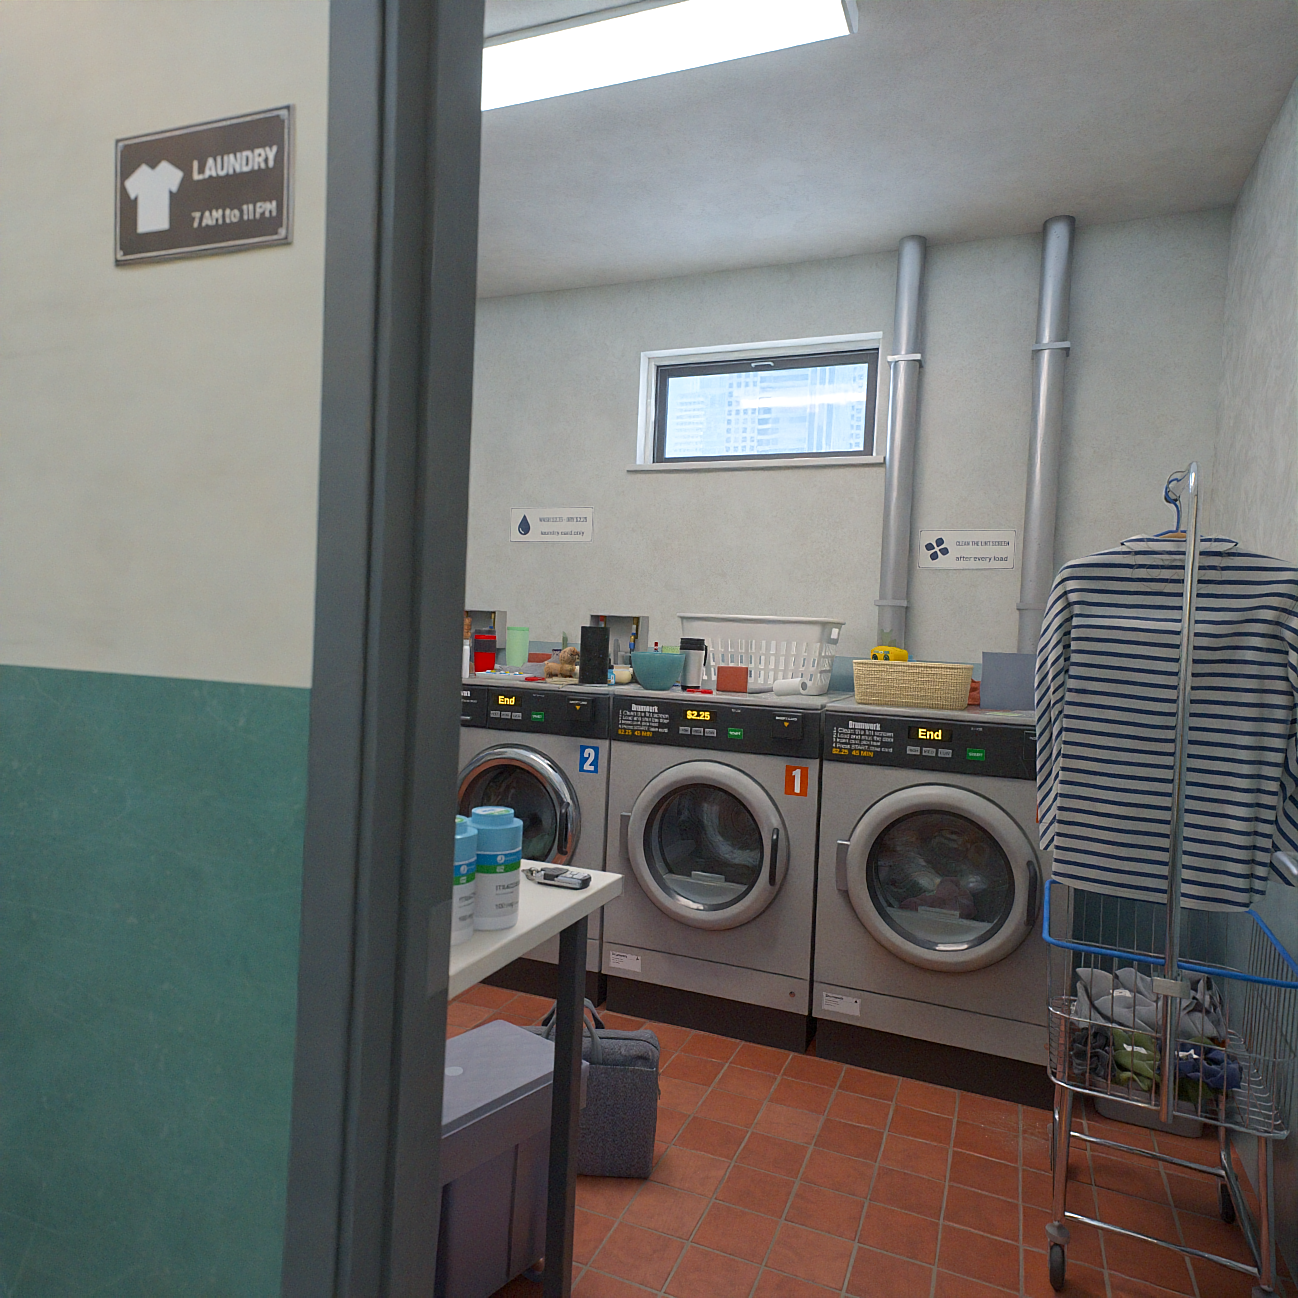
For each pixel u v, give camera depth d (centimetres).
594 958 304.3
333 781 74.3
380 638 73.6
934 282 346.2
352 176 73.3
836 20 214.5
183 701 81.5
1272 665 182.7
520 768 311.0
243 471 78.8
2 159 89.6
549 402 408.2
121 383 84.1
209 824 80.3
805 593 364.7
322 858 74.7
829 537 361.0
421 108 75.5
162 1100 82.3
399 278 73.8
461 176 81.0
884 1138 237.0
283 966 77.2
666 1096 251.8
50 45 87.0
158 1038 82.5
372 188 72.6
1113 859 192.5
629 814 296.2
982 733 257.6
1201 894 186.5
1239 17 221.9
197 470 80.8
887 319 352.6
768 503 370.3
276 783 77.5
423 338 76.3
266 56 77.5
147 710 83.1
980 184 300.6
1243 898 183.4
